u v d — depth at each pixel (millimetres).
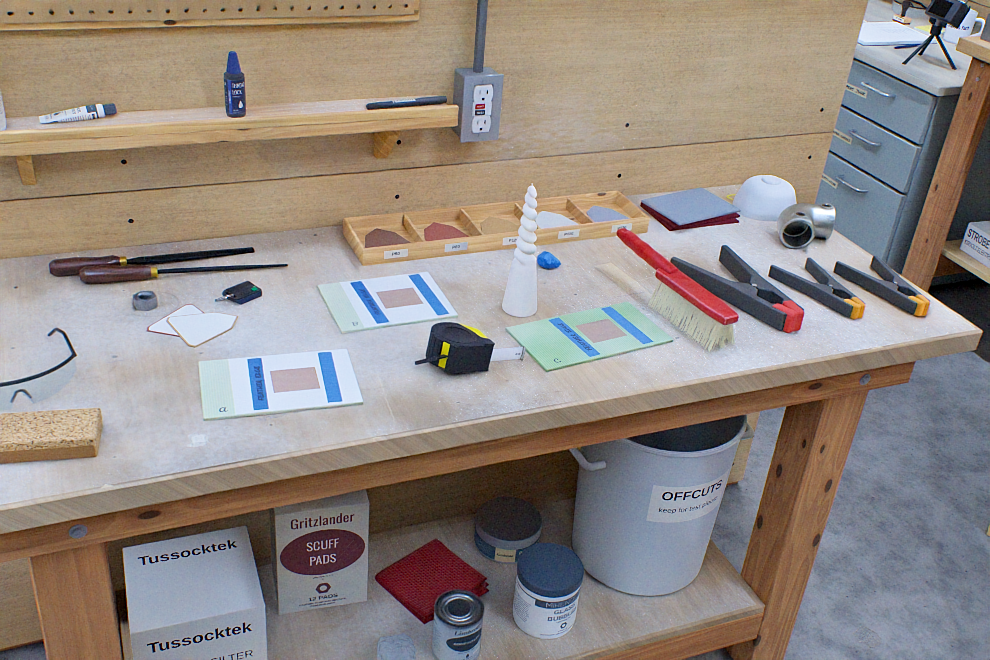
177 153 1629
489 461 1463
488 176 1865
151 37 1528
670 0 1824
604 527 1925
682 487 1824
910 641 2210
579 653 1851
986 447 2831
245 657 1686
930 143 3189
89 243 1650
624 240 1680
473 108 1724
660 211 1898
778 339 1577
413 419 1334
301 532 1787
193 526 2015
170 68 1560
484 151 1835
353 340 1482
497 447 1455
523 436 1463
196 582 1671
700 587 2014
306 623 1862
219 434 1277
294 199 1744
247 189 1703
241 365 1399
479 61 1709
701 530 1920
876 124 3335
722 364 1504
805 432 1805
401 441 1309
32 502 1154
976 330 1648
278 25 1588
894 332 1623
